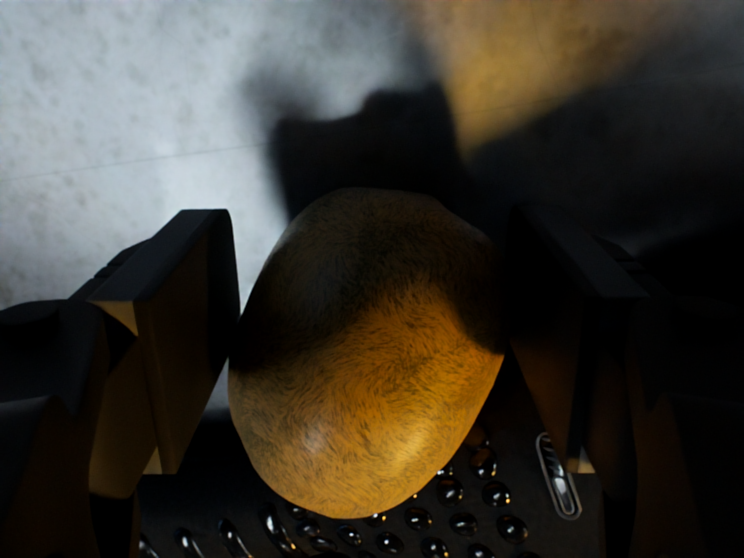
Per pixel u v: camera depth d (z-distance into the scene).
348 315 0.075
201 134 0.113
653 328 0.053
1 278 0.131
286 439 0.076
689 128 0.103
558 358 0.071
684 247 0.111
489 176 0.110
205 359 0.082
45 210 0.123
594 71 0.101
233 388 0.086
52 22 0.108
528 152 0.108
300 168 0.114
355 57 0.105
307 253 0.082
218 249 0.089
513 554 0.103
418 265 0.077
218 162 0.115
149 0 0.105
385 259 0.077
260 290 0.086
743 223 0.109
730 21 0.096
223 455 0.144
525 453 0.099
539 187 0.110
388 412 0.074
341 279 0.077
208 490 0.122
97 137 0.116
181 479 0.126
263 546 0.119
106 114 0.114
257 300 0.086
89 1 0.106
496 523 0.102
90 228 0.124
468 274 0.079
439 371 0.075
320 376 0.074
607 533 0.057
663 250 0.112
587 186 0.109
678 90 0.101
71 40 0.109
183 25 0.106
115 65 0.110
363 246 0.078
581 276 0.066
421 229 0.080
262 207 0.118
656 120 0.103
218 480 0.123
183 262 0.073
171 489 0.125
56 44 0.110
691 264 0.113
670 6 0.096
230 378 0.088
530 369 0.084
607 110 0.103
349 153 0.112
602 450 0.061
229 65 0.108
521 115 0.105
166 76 0.110
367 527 0.110
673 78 0.100
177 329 0.071
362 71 0.105
